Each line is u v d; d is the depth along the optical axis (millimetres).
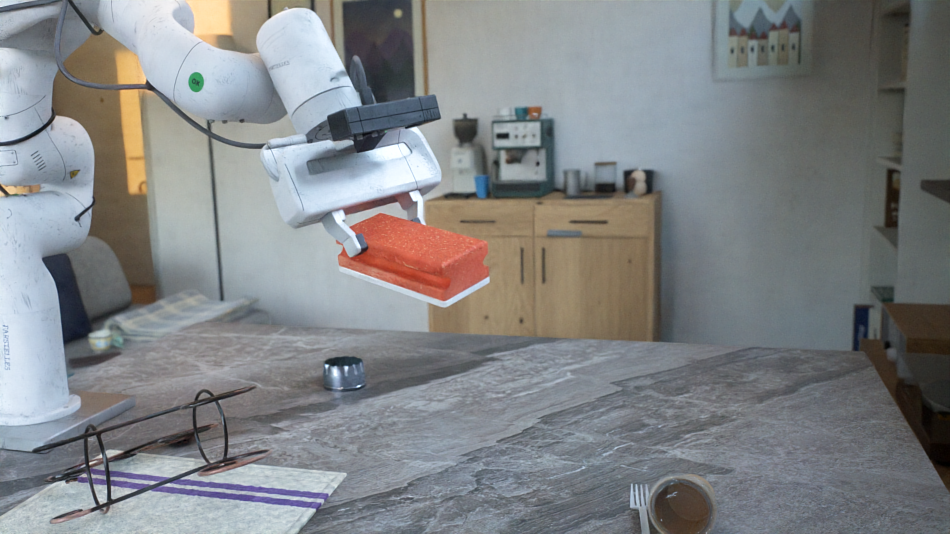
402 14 4357
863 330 3741
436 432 1193
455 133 4189
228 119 957
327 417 1272
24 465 1140
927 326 2507
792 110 3818
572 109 4154
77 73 7183
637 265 3755
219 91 918
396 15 4369
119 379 1508
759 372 1393
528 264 3926
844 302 3873
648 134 4050
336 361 1441
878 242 3733
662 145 4036
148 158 5047
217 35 4341
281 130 4724
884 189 3691
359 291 4720
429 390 1375
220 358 1614
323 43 933
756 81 3849
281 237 4835
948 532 863
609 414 1233
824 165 3809
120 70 7028
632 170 4026
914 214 2914
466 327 4084
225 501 996
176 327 3698
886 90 3627
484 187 4037
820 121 3786
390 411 1286
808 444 1096
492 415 1250
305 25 930
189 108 942
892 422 1157
